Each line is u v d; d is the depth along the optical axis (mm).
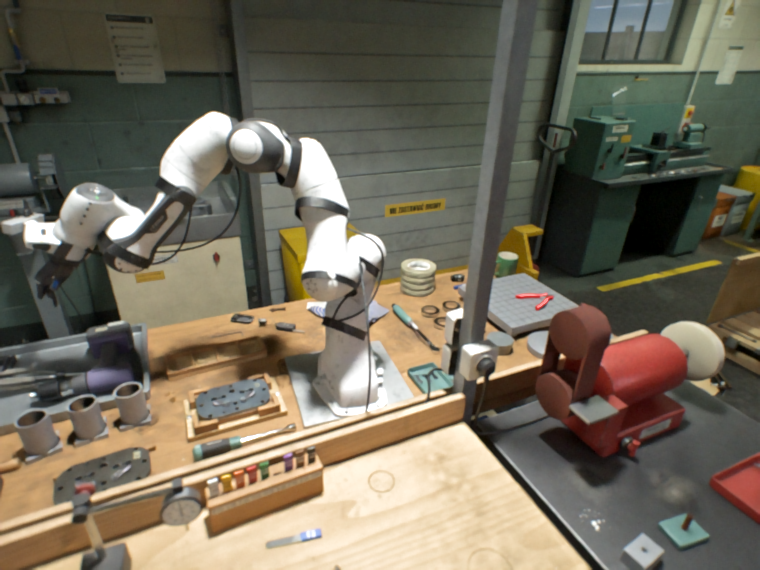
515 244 3593
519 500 906
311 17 2693
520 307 1555
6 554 746
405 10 2894
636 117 4100
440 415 1053
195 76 2624
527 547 823
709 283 3847
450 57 3093
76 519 657
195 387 1233
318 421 1120
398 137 3184
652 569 838
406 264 1721
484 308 995
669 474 1025
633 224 4585
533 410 1189
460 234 3713
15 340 2831
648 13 3898
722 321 3046
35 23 2263
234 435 1088
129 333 1346
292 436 995
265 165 977
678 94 4267
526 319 1488
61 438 1069
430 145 3313
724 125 4724
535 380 1268
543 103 3564
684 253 4390
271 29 2589
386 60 2925
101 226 1070
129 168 2684
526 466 1031
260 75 2664
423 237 3573
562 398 996
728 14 4094
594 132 3499
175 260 2339
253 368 1310
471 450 1014
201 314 2523
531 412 1183
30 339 2864
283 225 3056
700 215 4193
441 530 846
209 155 1025
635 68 3926
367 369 1165
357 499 898
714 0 3964
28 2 2223
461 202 3580
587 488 985
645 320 3295
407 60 2981
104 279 2888
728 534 904
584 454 1066
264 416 1123
